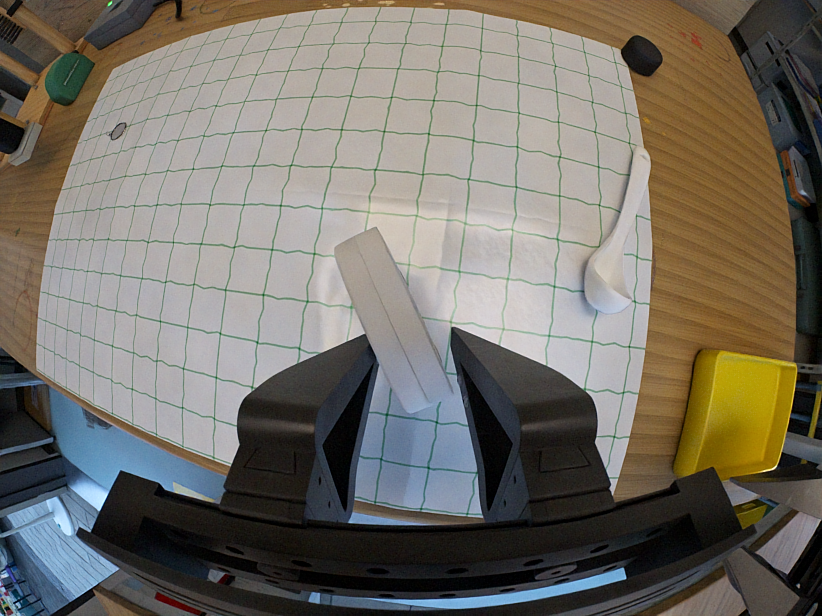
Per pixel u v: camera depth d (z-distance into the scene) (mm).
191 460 198
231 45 212
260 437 71
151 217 207
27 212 231
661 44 187
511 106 192
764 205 175
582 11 194
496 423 110
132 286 205
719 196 180
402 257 192
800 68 385
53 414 1155
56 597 1165
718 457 168
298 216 197
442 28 198
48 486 973
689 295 180
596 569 63
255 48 209
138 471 1093
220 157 204
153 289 204
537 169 189
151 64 220
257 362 195
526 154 190
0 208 246
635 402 179
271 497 62
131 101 219
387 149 196
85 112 229
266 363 195
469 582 65
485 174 191
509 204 188
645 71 181
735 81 179
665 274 182
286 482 64
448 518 185
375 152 196
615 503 56
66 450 1139
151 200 207
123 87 222
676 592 173
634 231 182
